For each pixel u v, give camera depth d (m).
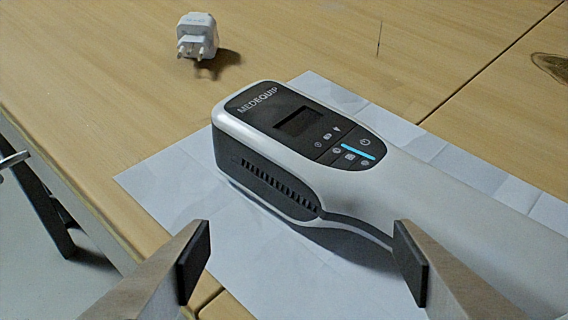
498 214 0.194
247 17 0.475
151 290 0.093
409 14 0.501
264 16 0.479
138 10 0.475
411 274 0.115
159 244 0.244
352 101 0.360
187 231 0.128
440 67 0.411
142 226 0.253
